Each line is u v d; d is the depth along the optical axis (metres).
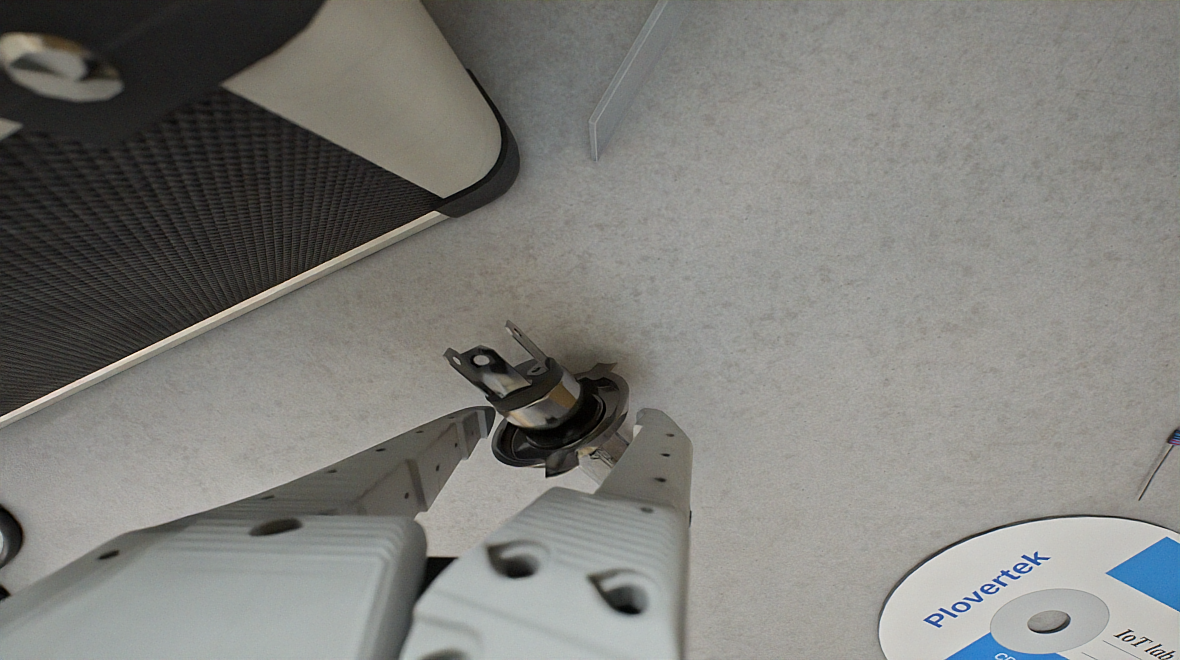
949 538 0.139
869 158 0.106
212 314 0.103
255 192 0.057
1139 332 0.117
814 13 0.097
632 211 0.112
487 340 0.124
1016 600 0.144
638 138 0.106
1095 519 0.133
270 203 0.062
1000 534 0.136
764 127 0.105
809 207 0.110
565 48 0.101
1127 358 0.119
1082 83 0.100
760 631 0.153
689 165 0.108
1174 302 0.114
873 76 0.101
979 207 0.108
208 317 0.104
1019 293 0.114
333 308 0.122
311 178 0.060
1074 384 0.122
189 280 0.077
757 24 0.098
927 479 0.132
